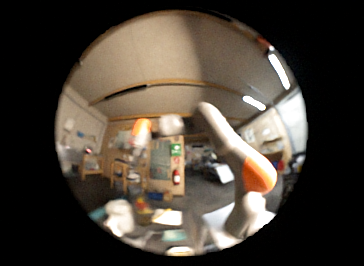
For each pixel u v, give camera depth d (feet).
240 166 0.531
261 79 1.814
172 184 4.629
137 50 1.327
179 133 1.134
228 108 5.981
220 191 4.057
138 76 2.856
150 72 2.807
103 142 5.375
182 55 2.023
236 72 2.341
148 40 1.003
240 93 3.677
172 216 0.638
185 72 3.033
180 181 4.784
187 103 5.757
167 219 0.544
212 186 5.461
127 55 1.361
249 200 0.314
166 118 1.032
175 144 5.690
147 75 2.957
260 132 5.307
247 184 0.391
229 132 0.737
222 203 2.410
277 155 2.334
